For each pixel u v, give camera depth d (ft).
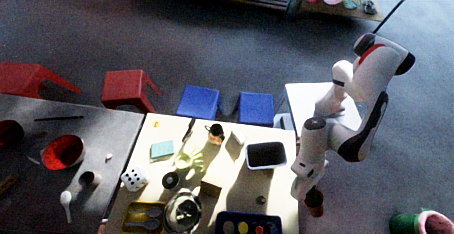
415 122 7.375
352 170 6.213
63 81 5.840
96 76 6.822
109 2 8.672
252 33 8.726
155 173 3.429
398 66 2.478
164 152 3.549
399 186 6.131
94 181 3.107
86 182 3.211
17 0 8.126
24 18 7.709
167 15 8.681
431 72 8.788
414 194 6.063
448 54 9.534
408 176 6.321
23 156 3.333
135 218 3.079
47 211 3.005
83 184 3.110
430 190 6.179
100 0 8.670
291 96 4.644
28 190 3.107
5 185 3.027
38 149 3.410
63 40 7.406
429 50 9.521
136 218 3.081
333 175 6.069
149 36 7.974
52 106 3.801
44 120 3.645
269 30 8.945
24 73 4.986
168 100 6.683
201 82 7.181
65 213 3.018
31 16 7.797
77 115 3.770
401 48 2.485
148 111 5.595
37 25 7.613
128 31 7.979
